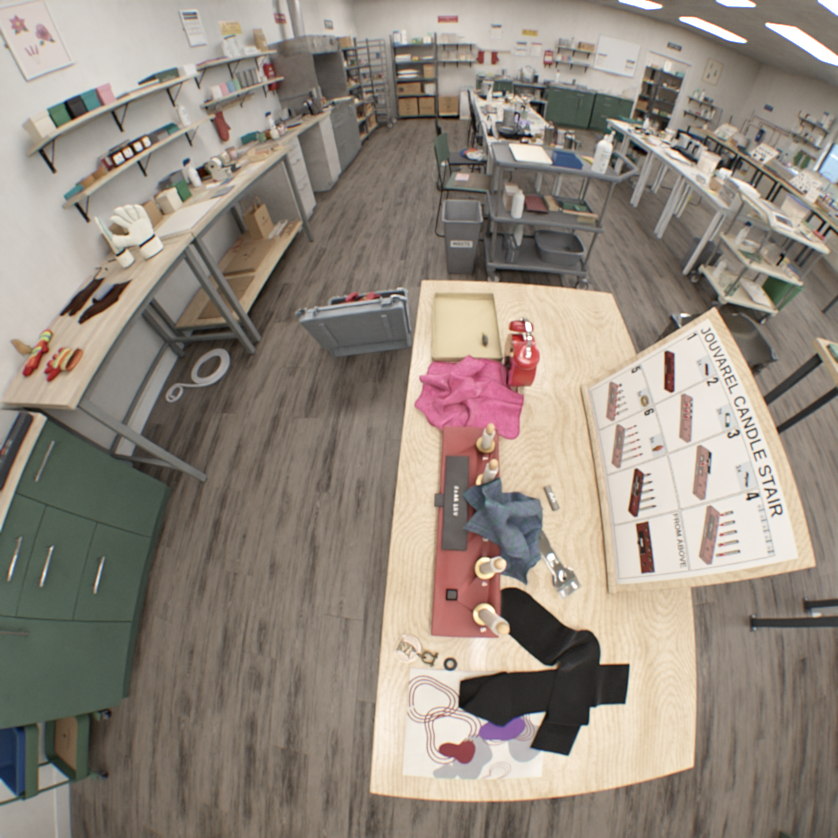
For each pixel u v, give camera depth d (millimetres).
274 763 849
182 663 1040
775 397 1073
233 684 1018
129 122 1074
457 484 558
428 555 536
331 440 1610
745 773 622
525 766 342
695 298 2142
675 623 437
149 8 738
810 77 1853
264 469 1538
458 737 376
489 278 2137
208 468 1545
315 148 2785
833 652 790
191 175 1510
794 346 1895
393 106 5358
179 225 1239
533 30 3668
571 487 584
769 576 1097
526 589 498
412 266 2316
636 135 2655
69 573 766
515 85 4757
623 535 499
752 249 1749
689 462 430
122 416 1530
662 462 475
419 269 2292
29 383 777
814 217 2756
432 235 2548
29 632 532
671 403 486
